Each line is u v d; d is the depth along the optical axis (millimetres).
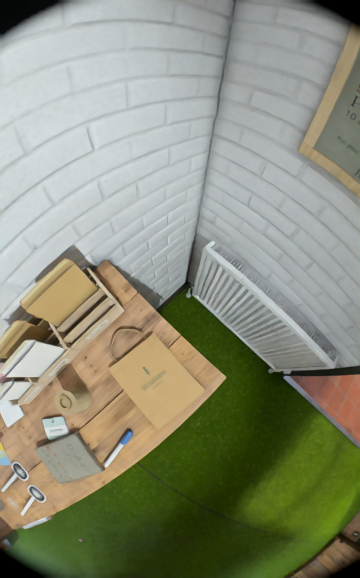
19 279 314
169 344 441
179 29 101
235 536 631
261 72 198
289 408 1167
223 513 774
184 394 387
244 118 336
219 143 450
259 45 134
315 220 419
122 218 469
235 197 578
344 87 113
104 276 497
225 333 1370
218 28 112
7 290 300
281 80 191
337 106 159
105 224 436
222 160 496
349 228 347
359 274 395
